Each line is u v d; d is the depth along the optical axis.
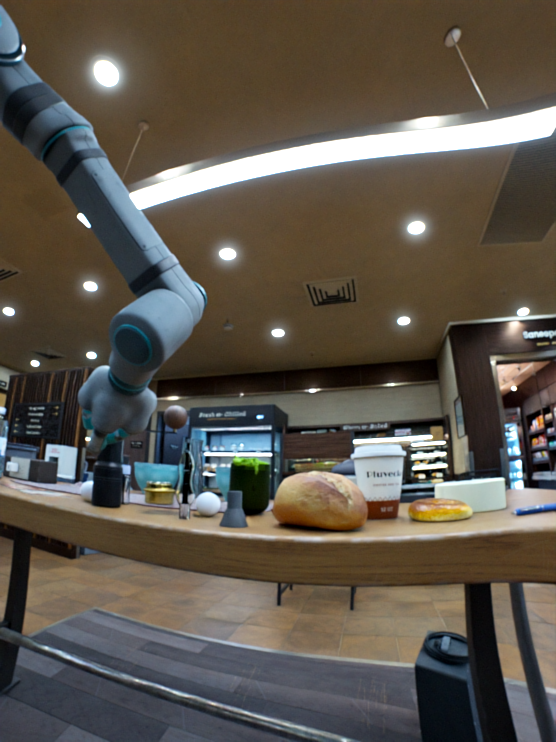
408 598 2.220
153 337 0.368
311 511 0.418
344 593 2.491
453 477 3.905
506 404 6.083
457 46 1.158
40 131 0.329
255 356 5.038
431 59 1.207
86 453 6.030
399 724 0.994
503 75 1.243
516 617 0.535
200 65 1.279
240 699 1.116
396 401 4.813
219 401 5.664
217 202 2.201
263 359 5.151
